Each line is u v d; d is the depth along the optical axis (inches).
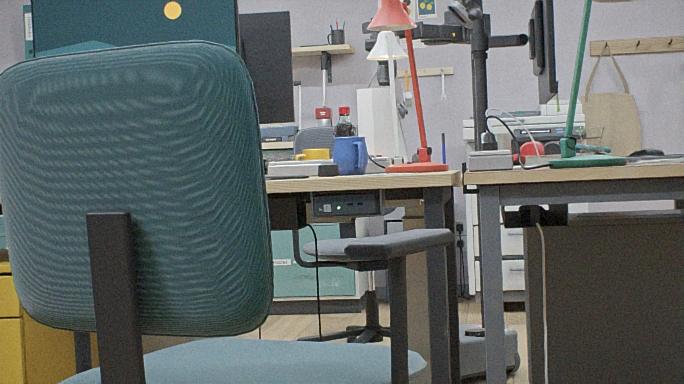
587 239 117.16
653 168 80.82
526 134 201.27
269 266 51.82
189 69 51.53
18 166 57.41
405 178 83.39
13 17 247.50
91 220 54.42
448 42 150.03
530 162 109.82
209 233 52.21
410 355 66.25
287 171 108.58
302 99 238.91
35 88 56.16
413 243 56.73
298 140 170.25
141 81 52.84
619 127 226.91
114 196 54.52
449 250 107.86
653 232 116.18
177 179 52.54
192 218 52.50
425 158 102.93
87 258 56.00
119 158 54.00
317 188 84.37
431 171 99.37
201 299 53.12
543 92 111.75
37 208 57.15
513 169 92.37
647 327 116.59
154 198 53.36
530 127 204.39
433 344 84.70
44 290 57.92
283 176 90.23
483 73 112.12
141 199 53.74
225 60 50.87
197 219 52.39
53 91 55.55
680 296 116.01
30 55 237.28
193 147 51.87
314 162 108.37
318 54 236.63
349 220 113.60
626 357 117.00
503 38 111.72
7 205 58.54
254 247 51.60
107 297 54.48
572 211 203.84
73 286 56.82
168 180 52.80
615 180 82.20
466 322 197.97
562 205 96.95
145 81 52.73
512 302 222.41
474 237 206.55
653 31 228.12
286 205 103.98
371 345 67.85
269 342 70.63
